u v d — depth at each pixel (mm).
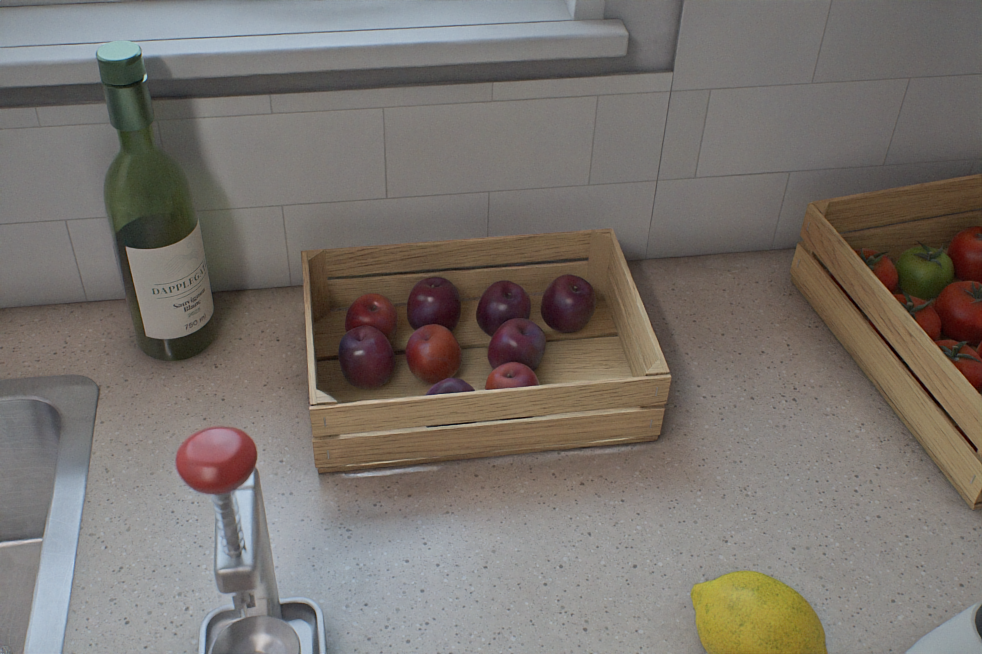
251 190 1068
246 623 772
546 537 921
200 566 891
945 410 1033
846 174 1163
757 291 1164
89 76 944
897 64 1084
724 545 919
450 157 1077
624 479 969
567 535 923
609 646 846
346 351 1003
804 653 785
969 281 1098
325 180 1073
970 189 1162
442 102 1036
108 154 1020
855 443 1007
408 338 1088
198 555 899
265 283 1143
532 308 1126
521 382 976
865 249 1129
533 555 907
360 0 1027
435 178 1090
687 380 1063
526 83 1036
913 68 1090
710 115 1090
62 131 998
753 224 1188
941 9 1051
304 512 934
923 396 985
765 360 1086
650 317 1129
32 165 1016
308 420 1012
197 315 1042
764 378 1067
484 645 844
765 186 1157
